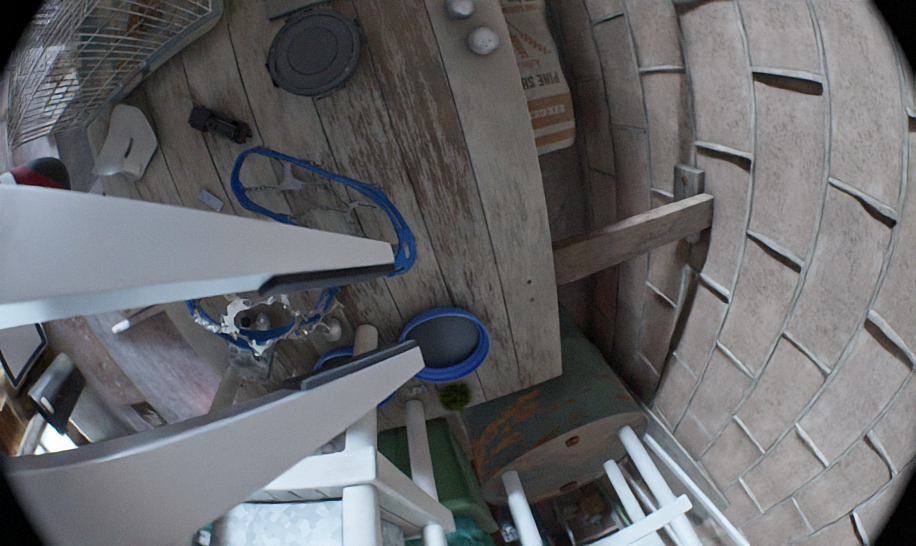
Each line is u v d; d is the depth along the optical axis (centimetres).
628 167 97.6
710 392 79.6
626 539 43.1
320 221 45.0
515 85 40.3
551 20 95.5
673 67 56.1
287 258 5.1
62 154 56.8
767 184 43.6
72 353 110.0
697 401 87.6
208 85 30.2
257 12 26.8
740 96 41.0
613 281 137.5
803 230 36.4
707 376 80.9
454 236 50.6
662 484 52.6
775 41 23.5
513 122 43.2
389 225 47.6
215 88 30.9
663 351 107.6
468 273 54.5
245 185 39.4
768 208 45.4
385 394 6.1
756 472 51.8
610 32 71.0
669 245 89.4
